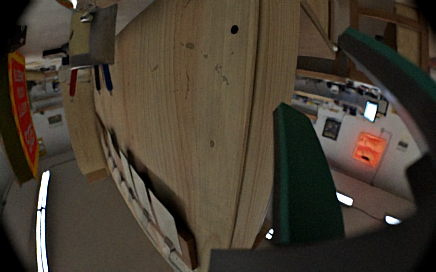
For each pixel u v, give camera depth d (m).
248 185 0.167
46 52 0.251
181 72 0.169
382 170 2.392
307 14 0.185
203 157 0.179
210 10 0.119
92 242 1.292
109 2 0.084
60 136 2.795
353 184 2.618
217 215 0.193
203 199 0.204
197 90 0.158
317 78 2.452
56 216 1.395
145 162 0.340
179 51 0.162
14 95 0.147
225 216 0.181
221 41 0.122
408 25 0.545
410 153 1.867
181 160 0.216
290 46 0.145
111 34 0.164
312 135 0.069
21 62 0.182
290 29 0.135
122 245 1.390
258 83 0.121
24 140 0.188
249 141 0.139
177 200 0.268
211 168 0.174
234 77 0.124
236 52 0.116
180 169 0.225
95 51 0.151
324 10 0.320
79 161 1.138
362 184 2.592
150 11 0.188
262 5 0.095
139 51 0.238
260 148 0.159
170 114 0.206
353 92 2.565
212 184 0.181
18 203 1.195
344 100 2.746
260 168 0.176
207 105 0.153
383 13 0.678
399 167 2.086
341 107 2.663
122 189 0.898
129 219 1.758
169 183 0.270
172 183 0.261
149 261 1.295
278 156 0.056
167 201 0.308
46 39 0.179
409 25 0.537
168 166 0.252
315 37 0.291
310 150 0.061
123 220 1.720
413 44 0.596
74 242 1.189
